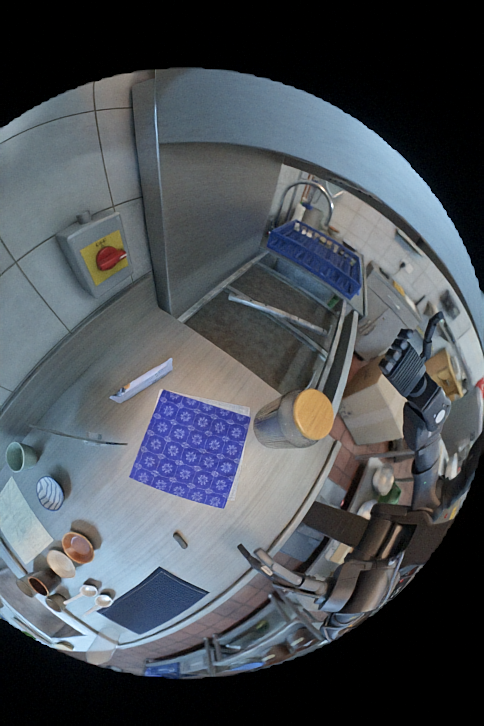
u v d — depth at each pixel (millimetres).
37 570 197
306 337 591
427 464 132
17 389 301
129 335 489
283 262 738
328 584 85
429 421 127
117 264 268
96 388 425
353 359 1472
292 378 536
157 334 489
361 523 270
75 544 254
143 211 280
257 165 279
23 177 82
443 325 459
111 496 323
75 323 352
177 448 370
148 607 191
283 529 284
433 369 691
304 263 649
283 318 600
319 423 230
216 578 239
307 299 698
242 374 442
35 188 110
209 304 658
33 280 214
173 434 382
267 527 291
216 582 233
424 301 612
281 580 126
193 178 227
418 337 834
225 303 662
